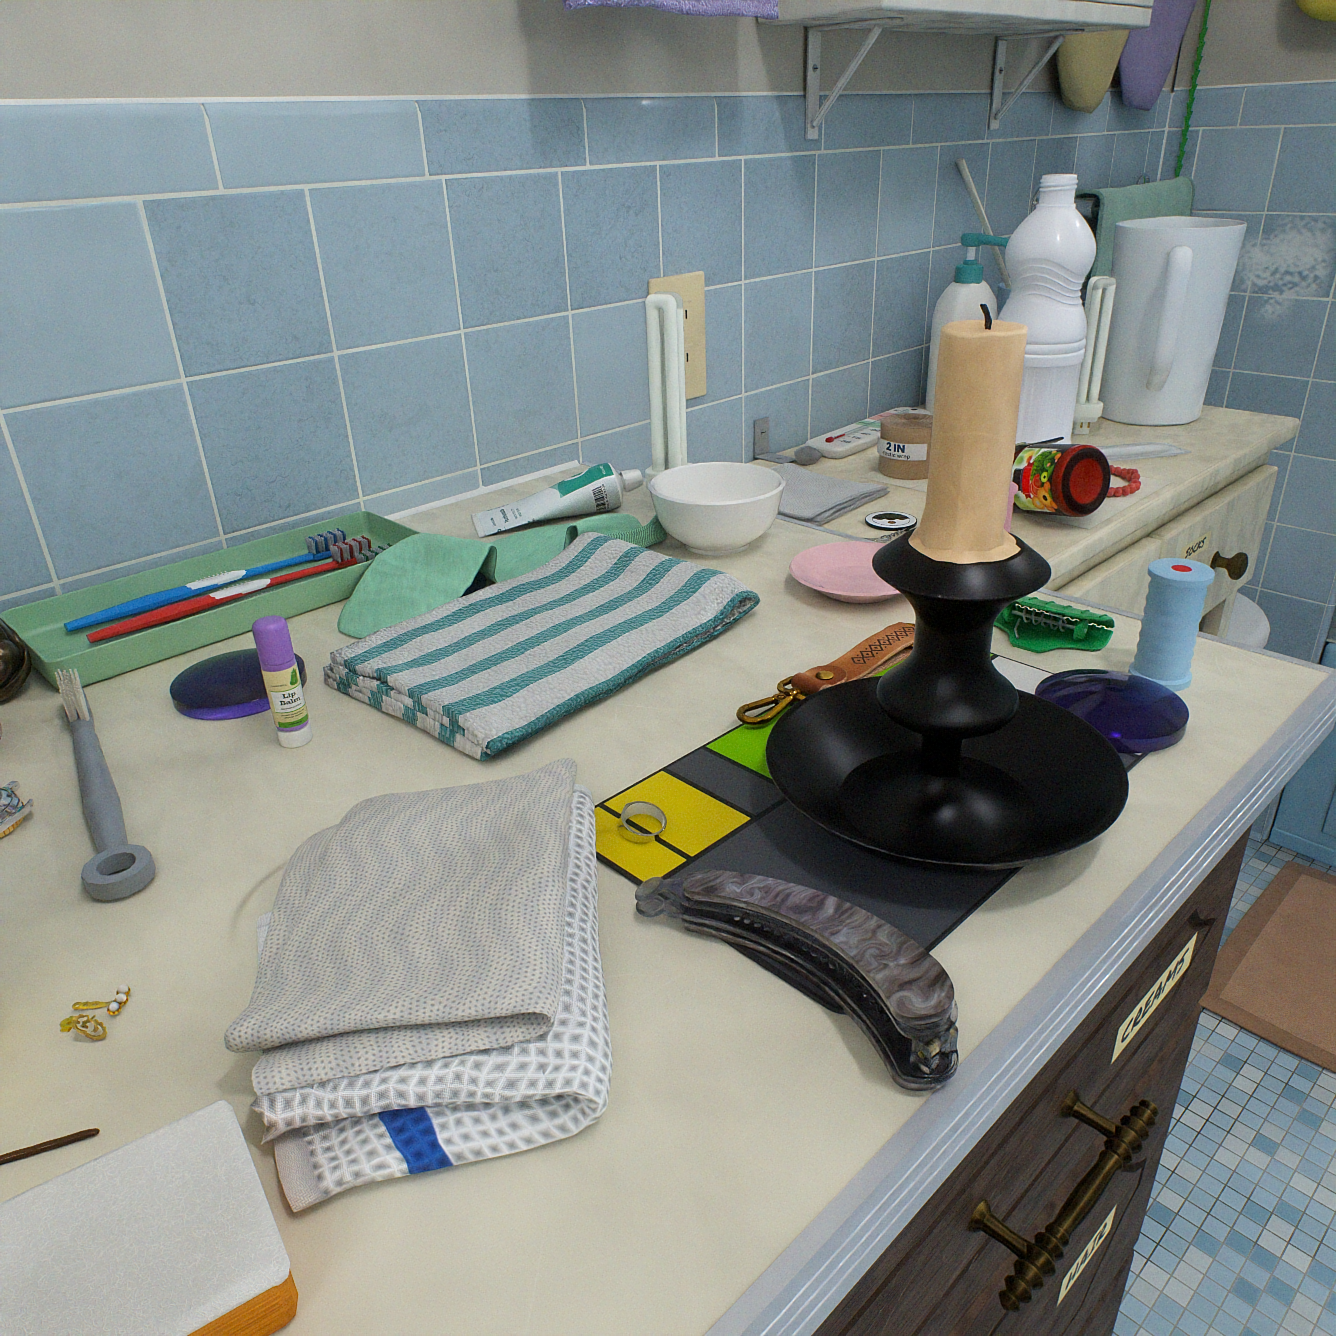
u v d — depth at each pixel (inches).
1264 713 20.15
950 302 45.93
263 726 21.07
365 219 28.89
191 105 25.11
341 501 31.03
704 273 38.41
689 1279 10.64
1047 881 15.96
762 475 29.57
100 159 24.08
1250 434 44.06
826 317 44.08
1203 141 58.98
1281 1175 48.47
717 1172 11.72
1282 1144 49.91
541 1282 10.66
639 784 18.55
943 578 14.74
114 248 24.84
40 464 25.17
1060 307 36.86
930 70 44.12
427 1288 10.65
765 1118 12.33
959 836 16.62
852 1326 14.04
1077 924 15.09
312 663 23.55
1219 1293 43.75
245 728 21.03
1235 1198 47.53
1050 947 14.69
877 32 36.61
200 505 28.15
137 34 24.00
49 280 24.12
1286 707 20.32
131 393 26.09
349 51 27.39
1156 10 53.32
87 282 24.67
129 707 21.99
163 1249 10.10
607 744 19.99
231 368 27.61
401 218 29.60
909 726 16.07
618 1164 11.85
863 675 21.66
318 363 29.22
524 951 12.72
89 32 23.35
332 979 12.98
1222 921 23.05
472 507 33.07
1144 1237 46.04
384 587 26.02
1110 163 56.84
